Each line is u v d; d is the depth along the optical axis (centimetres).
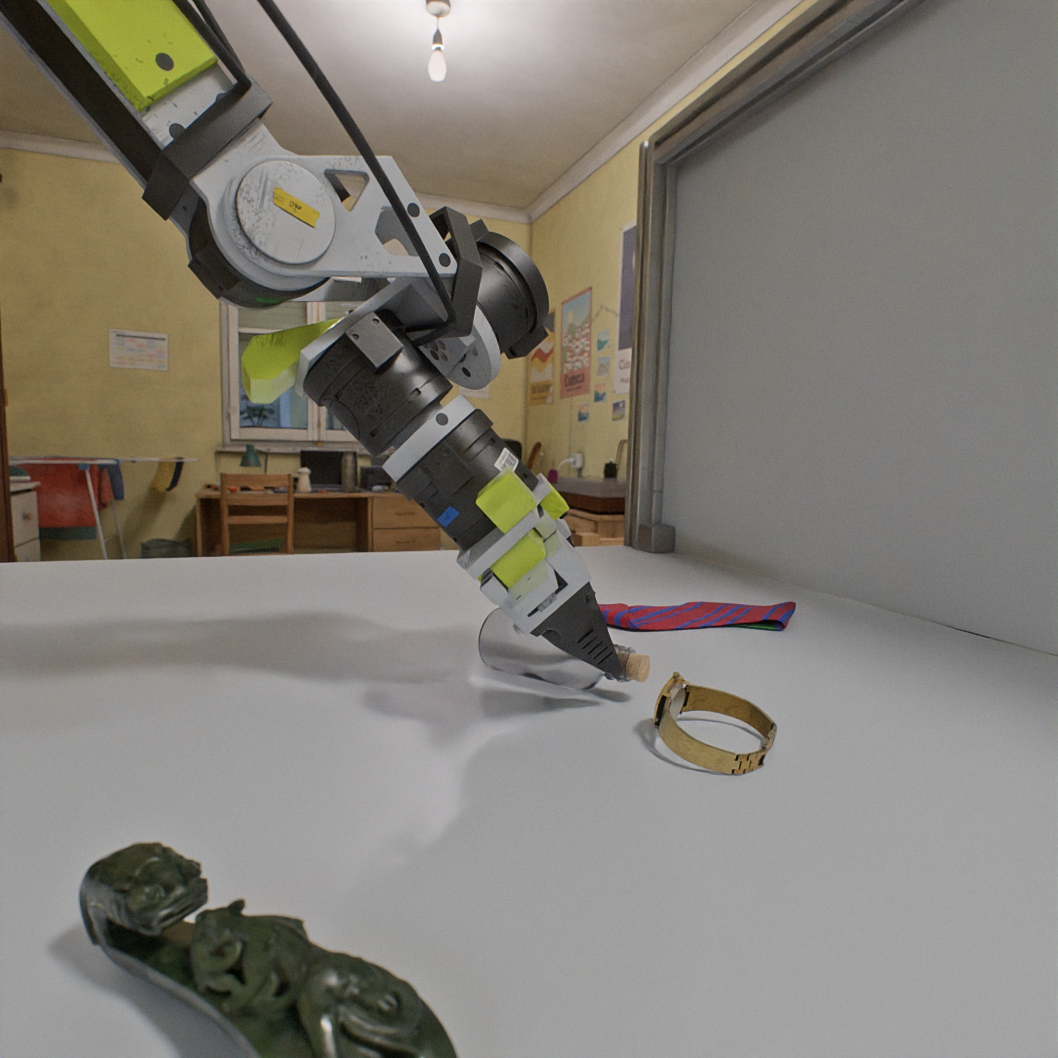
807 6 219.4
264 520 333.7
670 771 28.8
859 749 31.4
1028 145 48.1
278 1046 13.0
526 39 258.7
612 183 347.4
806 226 69.1
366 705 35.3
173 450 393.0
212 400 397.3
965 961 18.0
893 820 25.2
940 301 55.2
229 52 26.2
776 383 74.0
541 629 31.1
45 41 26.2
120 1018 15.5
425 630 50.3
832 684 40.4
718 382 83.7
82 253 364.5
